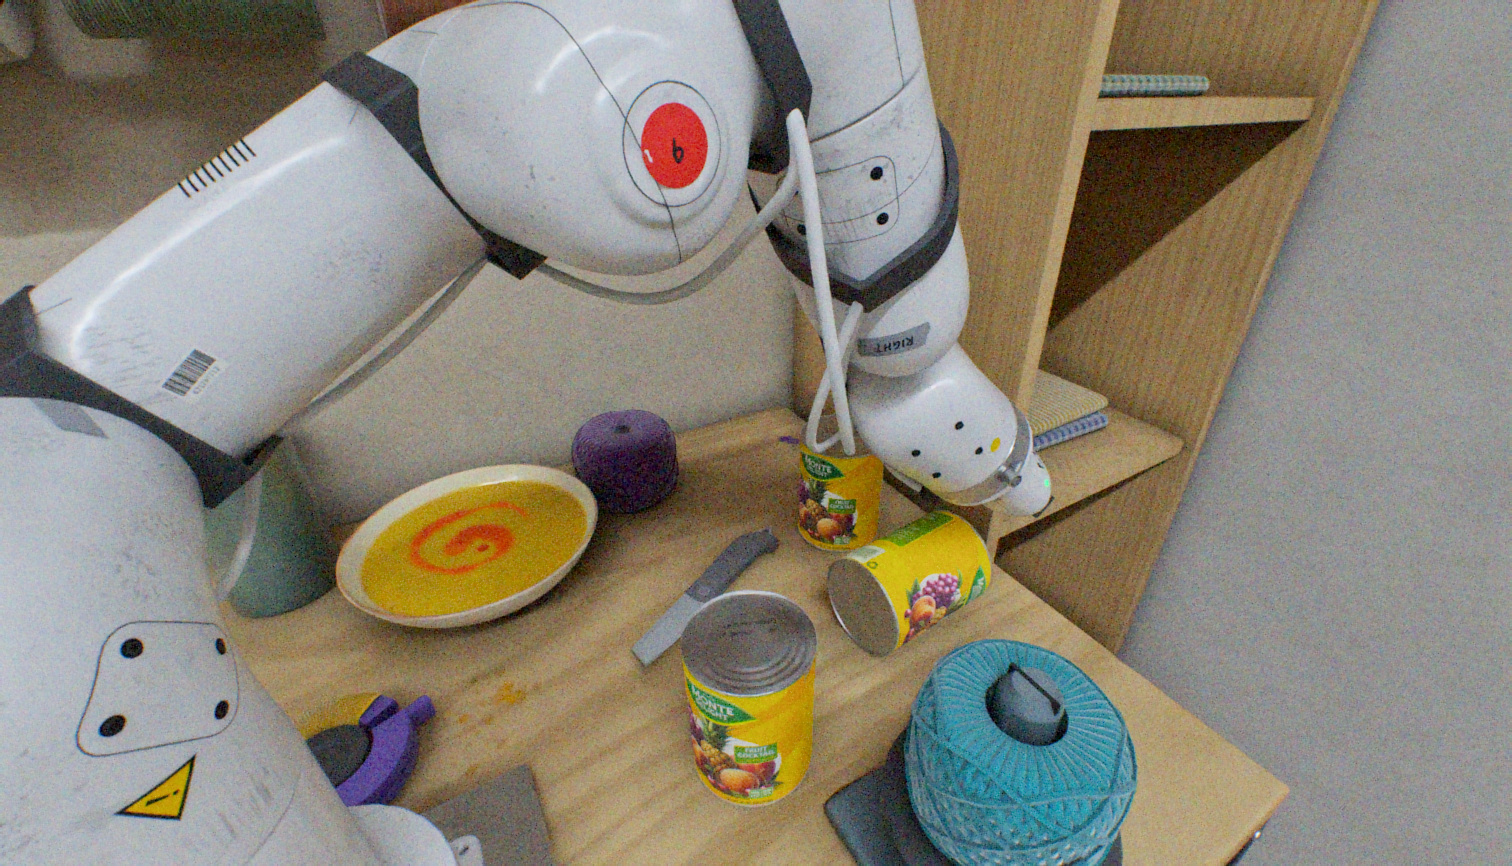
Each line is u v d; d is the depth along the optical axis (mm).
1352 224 578
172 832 149
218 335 215
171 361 209
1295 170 581
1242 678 780
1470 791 610
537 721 413
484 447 642
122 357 201
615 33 147
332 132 217
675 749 396
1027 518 618
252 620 491
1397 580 618
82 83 398
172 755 145
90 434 175
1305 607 697
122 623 137
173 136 430
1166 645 861
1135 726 409
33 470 150
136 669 137
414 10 381
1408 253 550
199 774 152
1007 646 295
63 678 125
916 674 446
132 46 402
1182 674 851
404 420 590
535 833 340
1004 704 258
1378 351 585
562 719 414
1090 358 818
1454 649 594
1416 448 580
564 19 144
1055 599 979
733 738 332
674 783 376
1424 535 591
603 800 367
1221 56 608
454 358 589
